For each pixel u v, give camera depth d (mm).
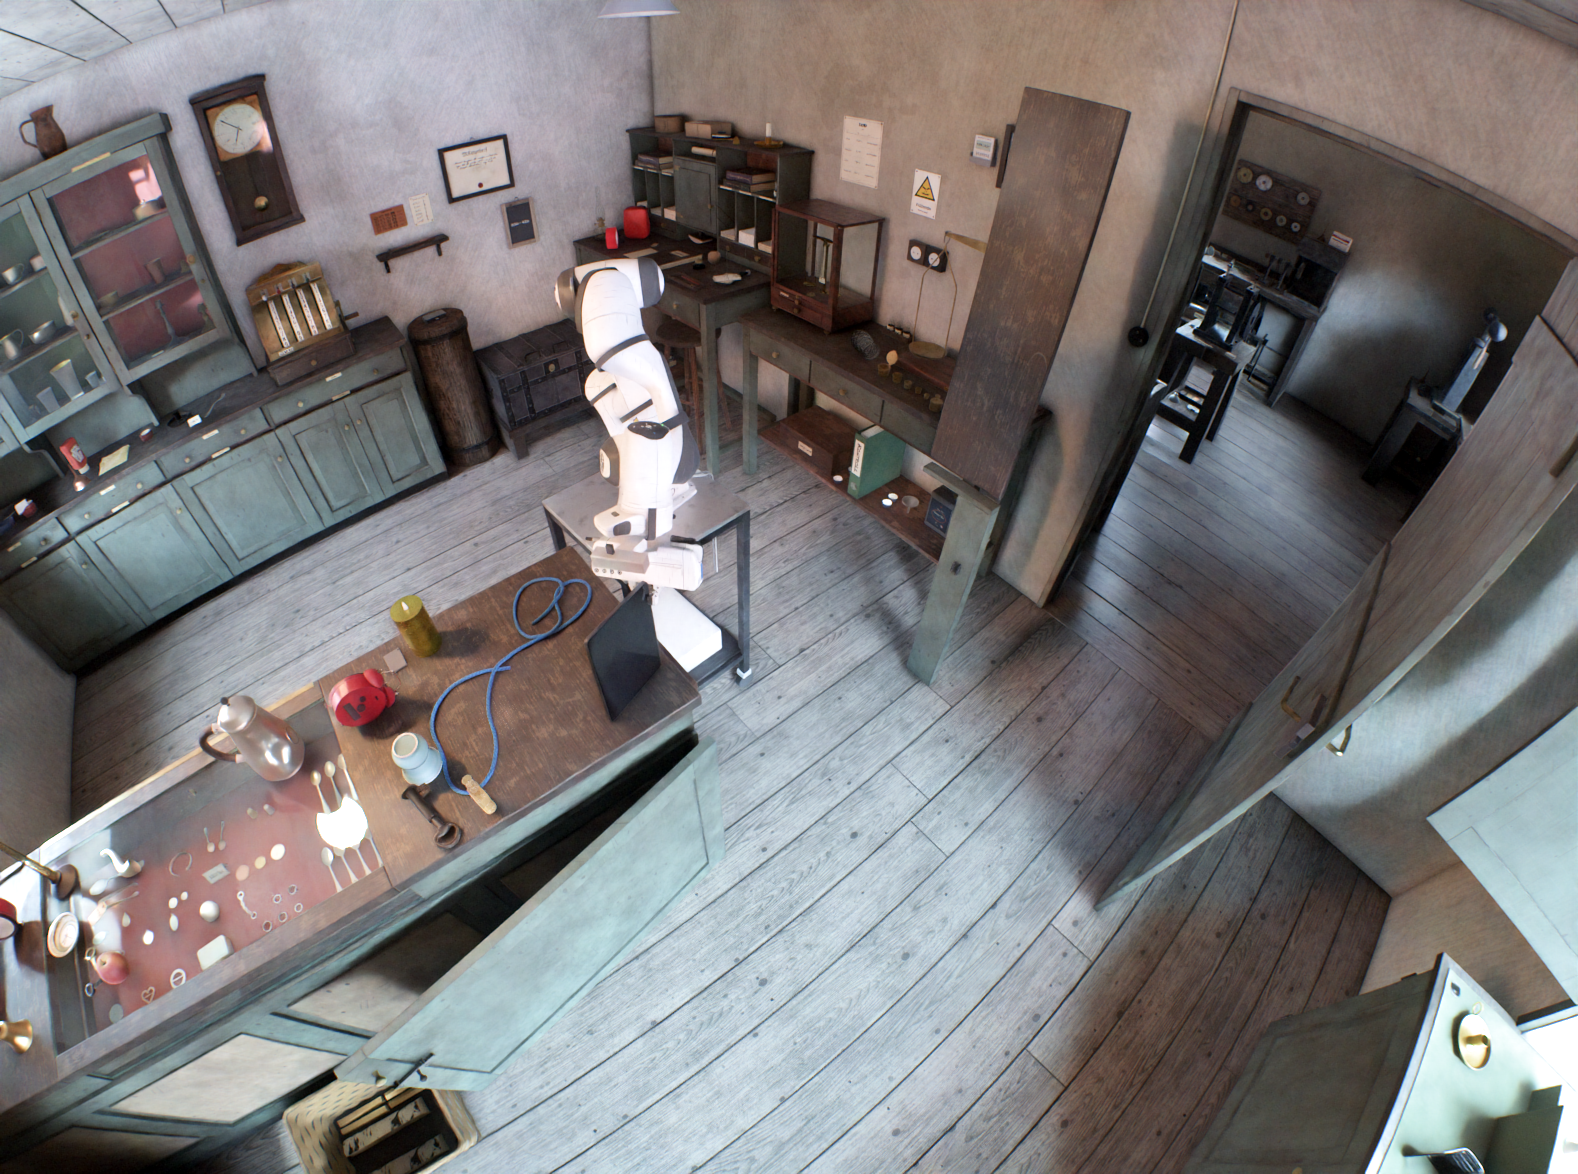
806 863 1876
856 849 1907
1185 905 1708
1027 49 1463
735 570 2737
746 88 2395
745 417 2964
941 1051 1477
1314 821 1831
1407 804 1482
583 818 1258
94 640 2150
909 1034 1515
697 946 1696
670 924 1738
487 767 1116
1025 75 1521
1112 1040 1450
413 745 1054
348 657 2374
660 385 1110
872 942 1703
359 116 2083
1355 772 1633
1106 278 1706
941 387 2177
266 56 1665
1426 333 3132
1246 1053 1353
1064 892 1778
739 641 2145
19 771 1527
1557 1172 367
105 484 1892
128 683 2208
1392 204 2905
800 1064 1467
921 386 2192
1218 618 2568
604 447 1060
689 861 1596
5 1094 520
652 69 2765
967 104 1726
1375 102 853
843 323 2450
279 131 1900
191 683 2235
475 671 1266
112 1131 752
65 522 1840
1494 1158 508
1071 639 2487
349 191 2269
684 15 2387
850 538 2885
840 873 1853
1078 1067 1408
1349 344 3694
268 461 2411
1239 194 3822
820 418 2953
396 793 1067
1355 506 3253
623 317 1052
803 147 2360
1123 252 1616
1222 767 1607
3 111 1061
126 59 1296
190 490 2202
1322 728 936
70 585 1955
